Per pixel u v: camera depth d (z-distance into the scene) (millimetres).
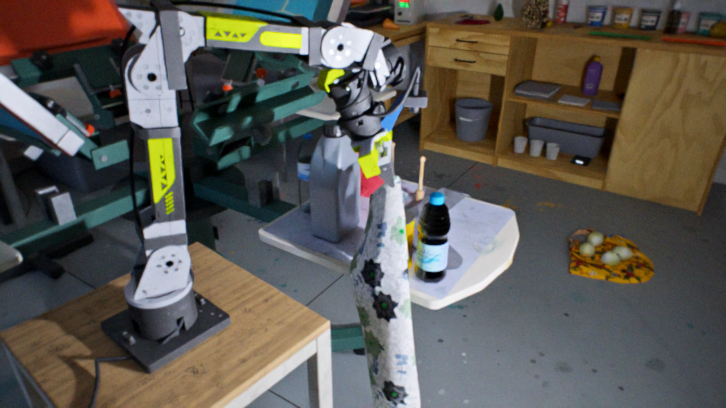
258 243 2644
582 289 2313
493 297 2258
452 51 3355
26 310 2170
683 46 2671
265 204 1304
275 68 1630
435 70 3636
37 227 1203
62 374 719
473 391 1793
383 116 750
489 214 1140
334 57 702
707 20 2888
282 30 657
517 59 3304
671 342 2015
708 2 3003
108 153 1236
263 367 731
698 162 2822
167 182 674
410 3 3735
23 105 876
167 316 745
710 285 2345
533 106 3765
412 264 965
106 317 826
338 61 707
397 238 860
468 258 984
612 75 3397
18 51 1466
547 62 3592
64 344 771
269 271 2425
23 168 3452
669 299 2253
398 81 795
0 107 887
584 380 1840
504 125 3448
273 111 1161
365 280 917
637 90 2849
